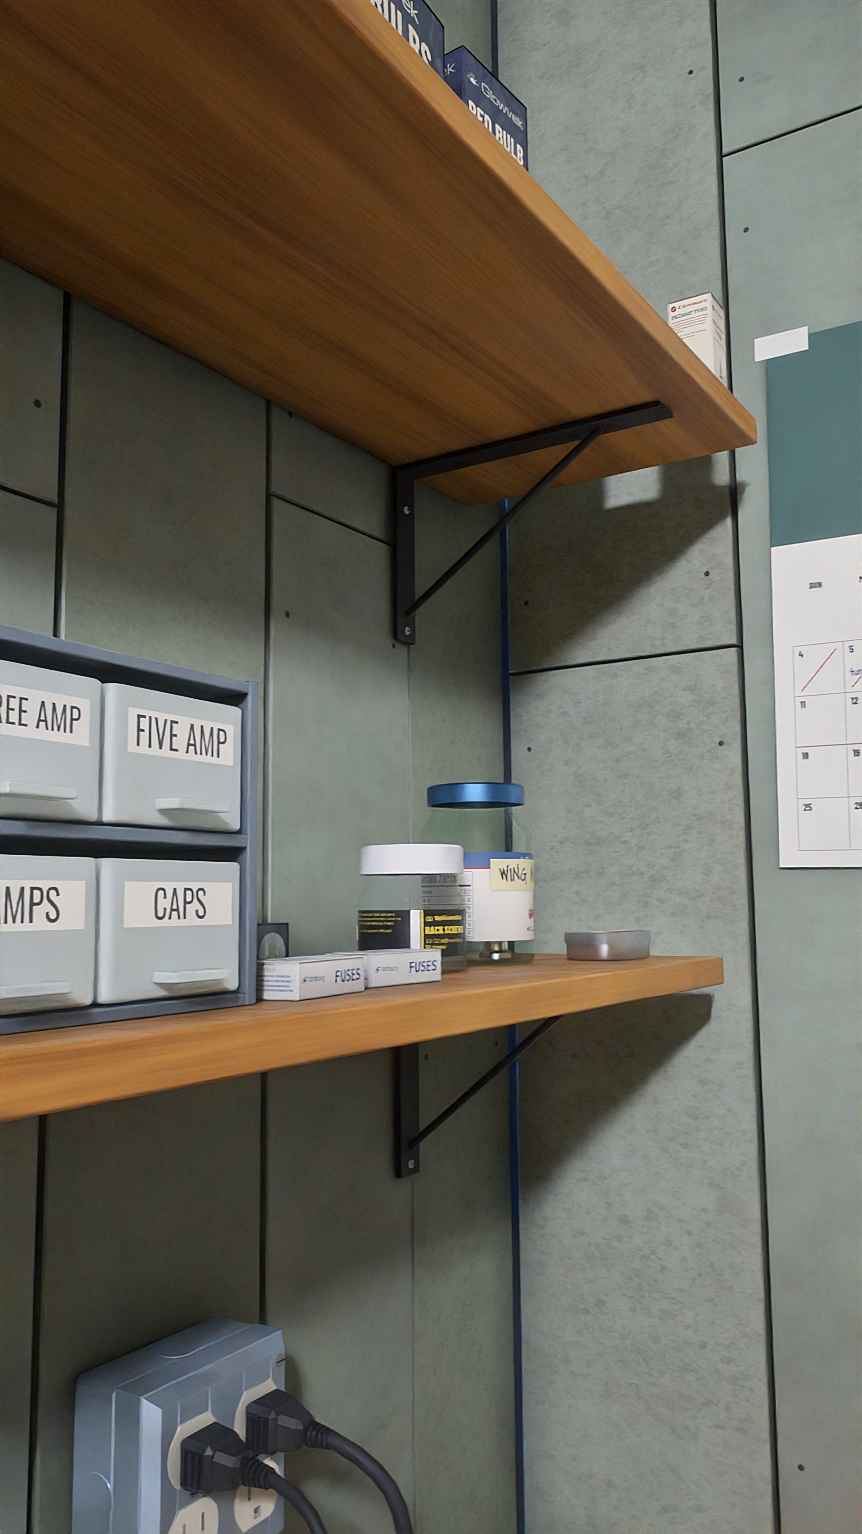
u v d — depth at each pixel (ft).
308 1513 1.709
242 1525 1.932
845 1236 2.673
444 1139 2.869
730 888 2.894
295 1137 2.396
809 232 2.946
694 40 3.168
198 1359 1.951
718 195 3.099
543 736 3.217
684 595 3.030
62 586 2.004
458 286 2.030
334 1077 2.517
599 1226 2.993
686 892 2.954
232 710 1.534
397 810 2.792
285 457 2.541
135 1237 2.030
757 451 2.965
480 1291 2.956
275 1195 2.332
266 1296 2.293
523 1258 3.099
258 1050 1.342
